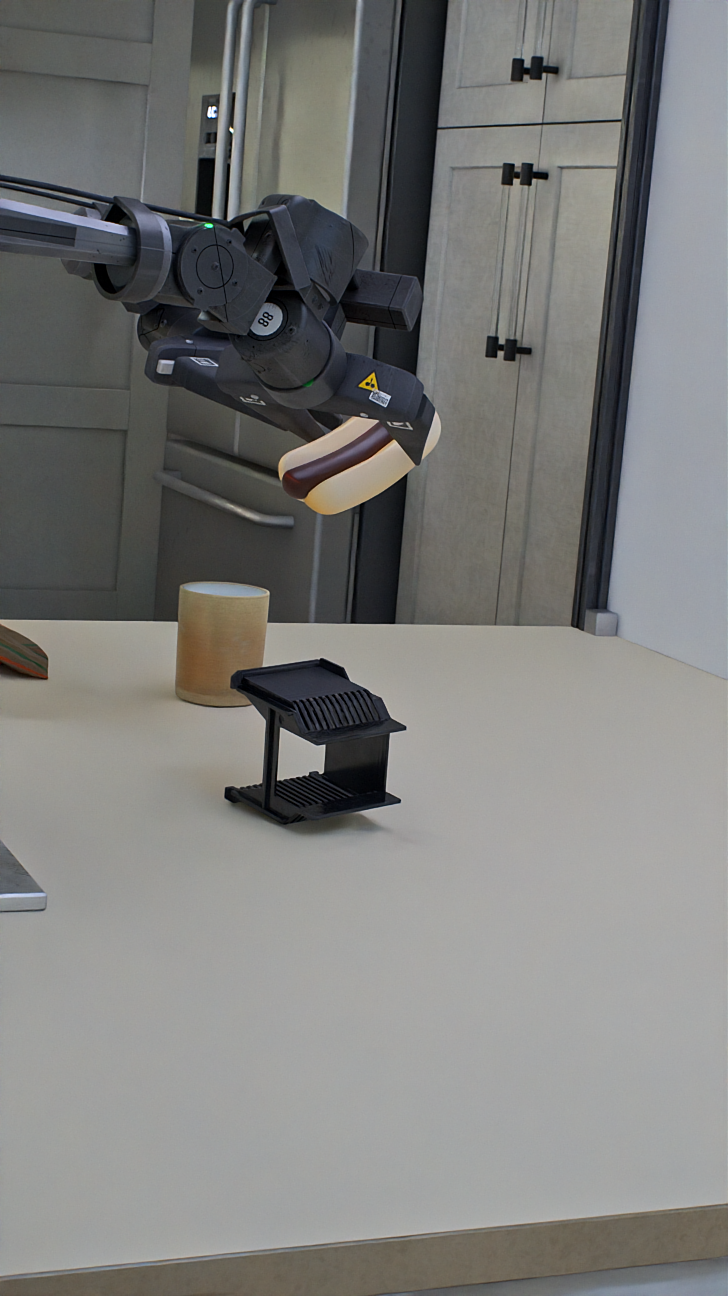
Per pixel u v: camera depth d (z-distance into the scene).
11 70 5.404
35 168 5.483
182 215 1.445
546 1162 1.048
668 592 2.449
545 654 2.401
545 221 3.397
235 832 1.583
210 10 4.410
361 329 3.817
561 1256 0.991
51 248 1.359
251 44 4.186
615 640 2.527
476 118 3.625
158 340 1.785
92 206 1.854
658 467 2.471
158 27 5.513
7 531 5.636
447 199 3.732
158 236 1.392
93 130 5.517
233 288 1.432
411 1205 0.989
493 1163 1.042
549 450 3.395
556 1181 1.028
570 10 3.327
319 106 3.862
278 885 1.462
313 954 1.326
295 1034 1.190
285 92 4.017
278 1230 0.953
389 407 1.537
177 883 1.448
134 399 5.677
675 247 2.441
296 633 2.405
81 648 2.222
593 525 2.549
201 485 4.441
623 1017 1.260
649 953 1.381
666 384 2.456
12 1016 1.183
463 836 1.623
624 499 2.542
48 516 5.668
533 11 3.454
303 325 1.464
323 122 3.844
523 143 3.467
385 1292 0.960
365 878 1.495
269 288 1.450
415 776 1.796
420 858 1.555
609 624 2.547
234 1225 0.955
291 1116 1.078
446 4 3.759
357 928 1.384
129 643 2.269
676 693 2.240
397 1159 1.038
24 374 5.574
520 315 3.473
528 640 2.480
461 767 1.841
